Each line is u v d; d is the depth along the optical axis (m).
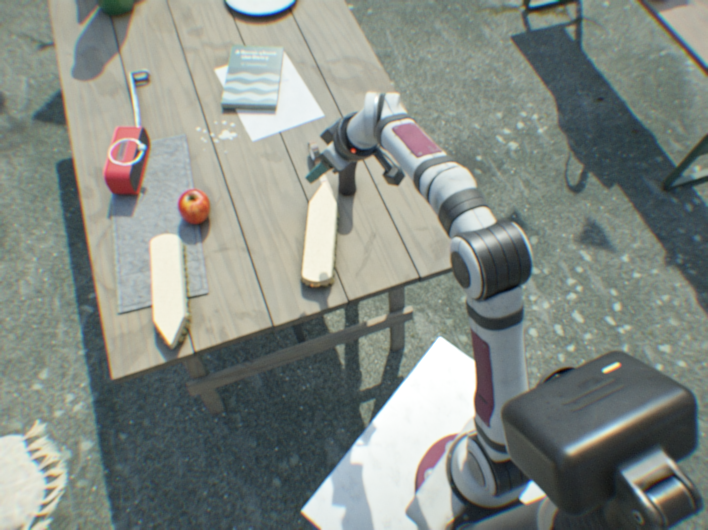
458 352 1.113
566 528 0.412
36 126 2.250
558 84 2.433
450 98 2.375
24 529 1.544
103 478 1.620
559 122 2.327
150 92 1.349
